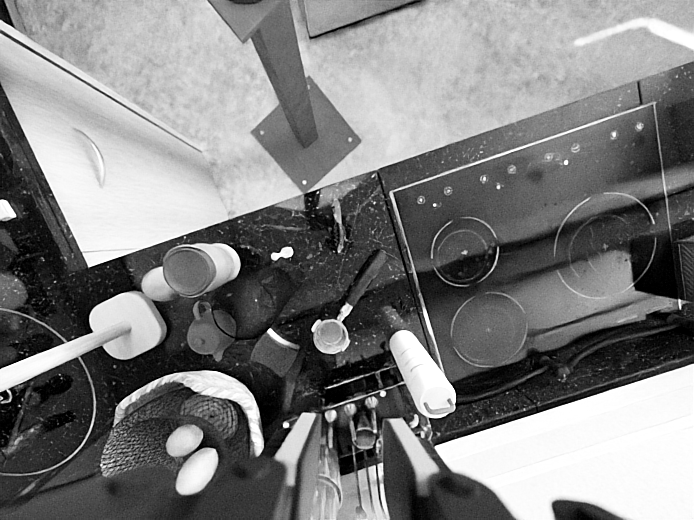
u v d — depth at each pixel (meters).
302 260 0.484
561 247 0.489
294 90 0.810
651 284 0.505
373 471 0.453
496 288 0.497
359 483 0.440
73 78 0.633
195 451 0.452
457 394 0.533
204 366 0.508
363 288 0.457
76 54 1.213
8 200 0.454
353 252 0.484
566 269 0.496
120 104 0.784
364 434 0.450
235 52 1.233
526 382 0.520
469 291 0.497
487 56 1.265
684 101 0.462
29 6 1.182
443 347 0.512
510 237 0.484
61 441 0.523
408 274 0.494
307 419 0.073
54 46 1.206
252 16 0.449
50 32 1.199
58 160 0.531
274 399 0.523
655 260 0.498
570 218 0.482
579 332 0.516
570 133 0.460
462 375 0.522
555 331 0.514
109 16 1.197
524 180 0.469
